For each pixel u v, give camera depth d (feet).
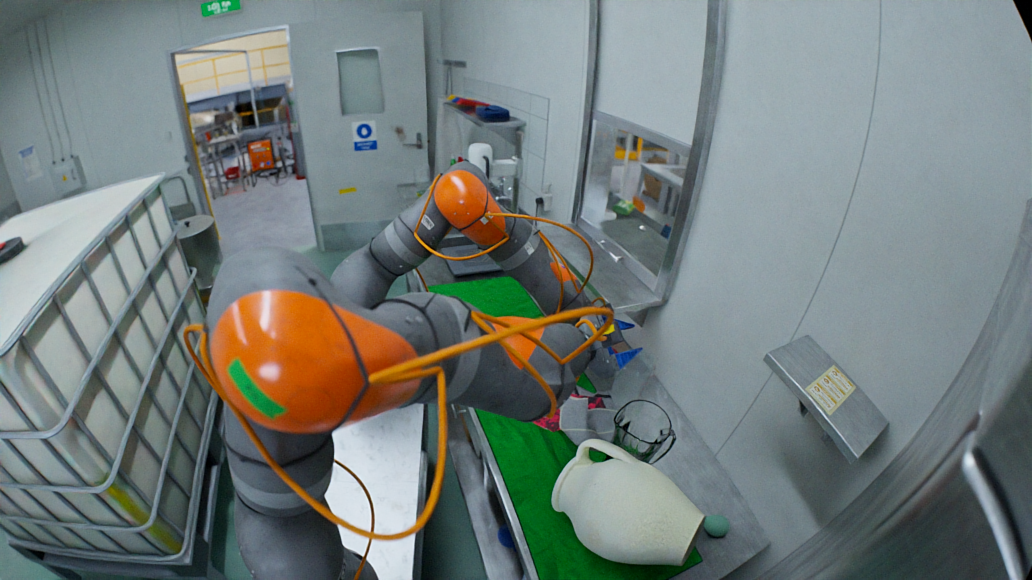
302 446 1.383
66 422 2.374
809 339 2.009
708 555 2.348
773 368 1.931
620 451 2.624
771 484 2.362
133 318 3.859
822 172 1.729
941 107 0.590
